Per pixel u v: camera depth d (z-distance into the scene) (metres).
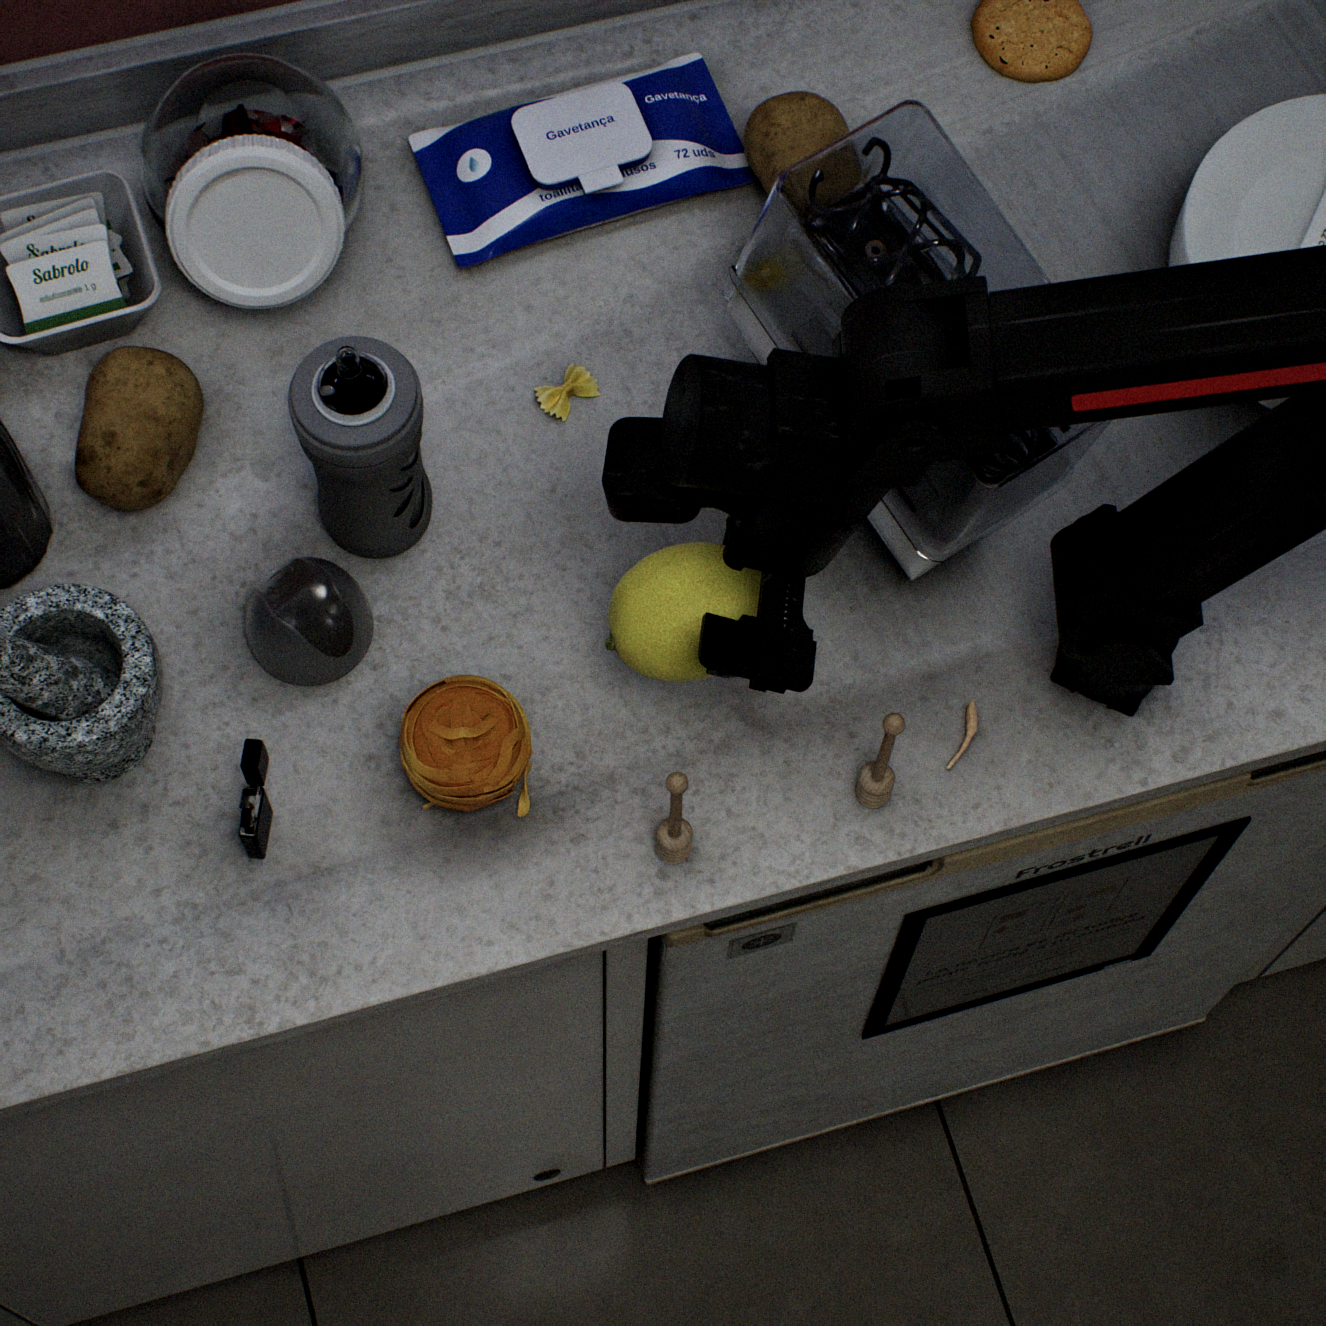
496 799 1.298
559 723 1.345
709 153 1.472
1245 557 1.179
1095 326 1.014
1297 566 1.399
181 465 1.372
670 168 1.459
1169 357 1.001
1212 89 1.532
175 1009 1.274
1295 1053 2.186
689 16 1.541
